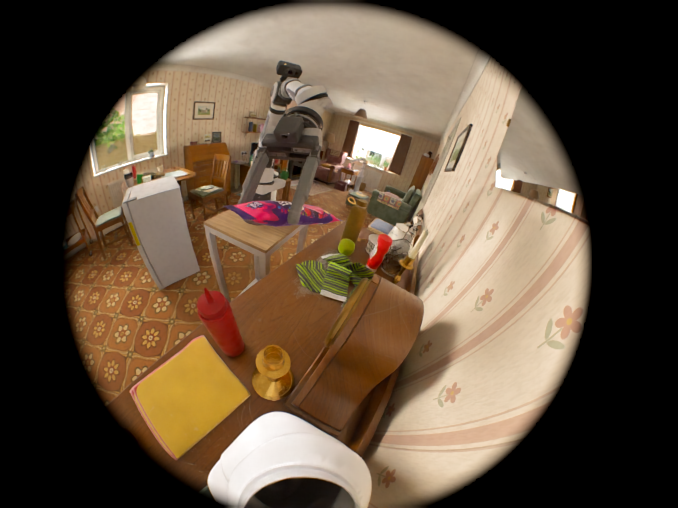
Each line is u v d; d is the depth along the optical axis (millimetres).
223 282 939
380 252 575
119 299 865
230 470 63
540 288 99
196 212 2208
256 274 1356
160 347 801
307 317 445
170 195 864
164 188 843
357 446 192
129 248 1298
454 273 362
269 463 52
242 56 1067
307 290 518
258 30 591
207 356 280
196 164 1959
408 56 755
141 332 799
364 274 598
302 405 239
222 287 944
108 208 1183
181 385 218
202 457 133
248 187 201
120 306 831
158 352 769
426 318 397
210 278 1407
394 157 4430
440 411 150
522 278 135
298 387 278
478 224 323
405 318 234
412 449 133
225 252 1719
